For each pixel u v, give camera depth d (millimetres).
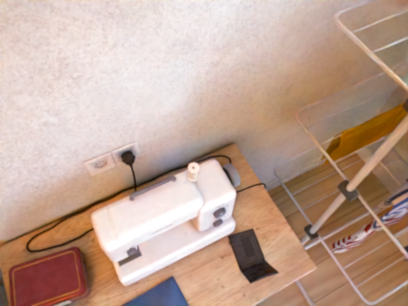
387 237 1924
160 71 865
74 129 882
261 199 1218
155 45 792
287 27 967
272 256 1117
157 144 1119
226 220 1090
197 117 1106
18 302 969
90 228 1152
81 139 925
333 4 984
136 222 870
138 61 806
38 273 1009
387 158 1997
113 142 1001
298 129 1575
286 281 1079
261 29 922
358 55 1293
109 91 836
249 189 1237
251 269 1068
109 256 885
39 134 838
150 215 880
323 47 1136
